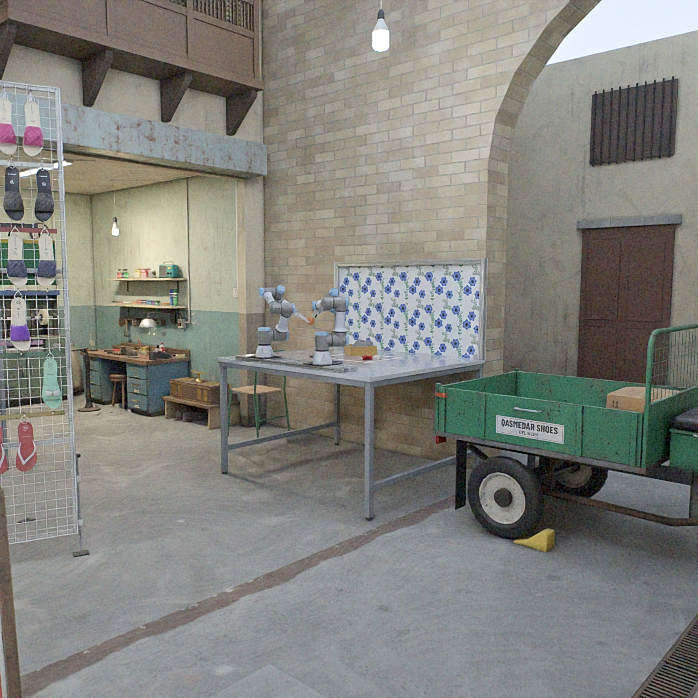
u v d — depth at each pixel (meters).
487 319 5.117
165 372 7.329
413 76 5.353
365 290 5.684
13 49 4.848
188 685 2.423
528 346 9.207
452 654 2.629
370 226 5.770
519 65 4.738
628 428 3.285
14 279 3.272
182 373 7.492
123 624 2.853
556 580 3.285
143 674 2.490
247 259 6.579
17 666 1.939
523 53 4.711
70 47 4.928
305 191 6.270
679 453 3.381
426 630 2.810
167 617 2.914
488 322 5.131
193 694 2.370
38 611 2.964
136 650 2.652
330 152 6.019
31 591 3.156
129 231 8.199
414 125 5.382
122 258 8.359
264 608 2.996
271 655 2.619
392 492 4.658
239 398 6.984
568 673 2.503
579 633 2.789
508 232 9.280
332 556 3.567
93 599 3.077
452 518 4.146
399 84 5.451
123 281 8.384
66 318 3.432
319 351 4.333
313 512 4.249
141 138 5.353
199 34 5.525
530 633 2.788
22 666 2.540
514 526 3.749
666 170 7.848
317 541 3.773
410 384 5.607
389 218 5.624
